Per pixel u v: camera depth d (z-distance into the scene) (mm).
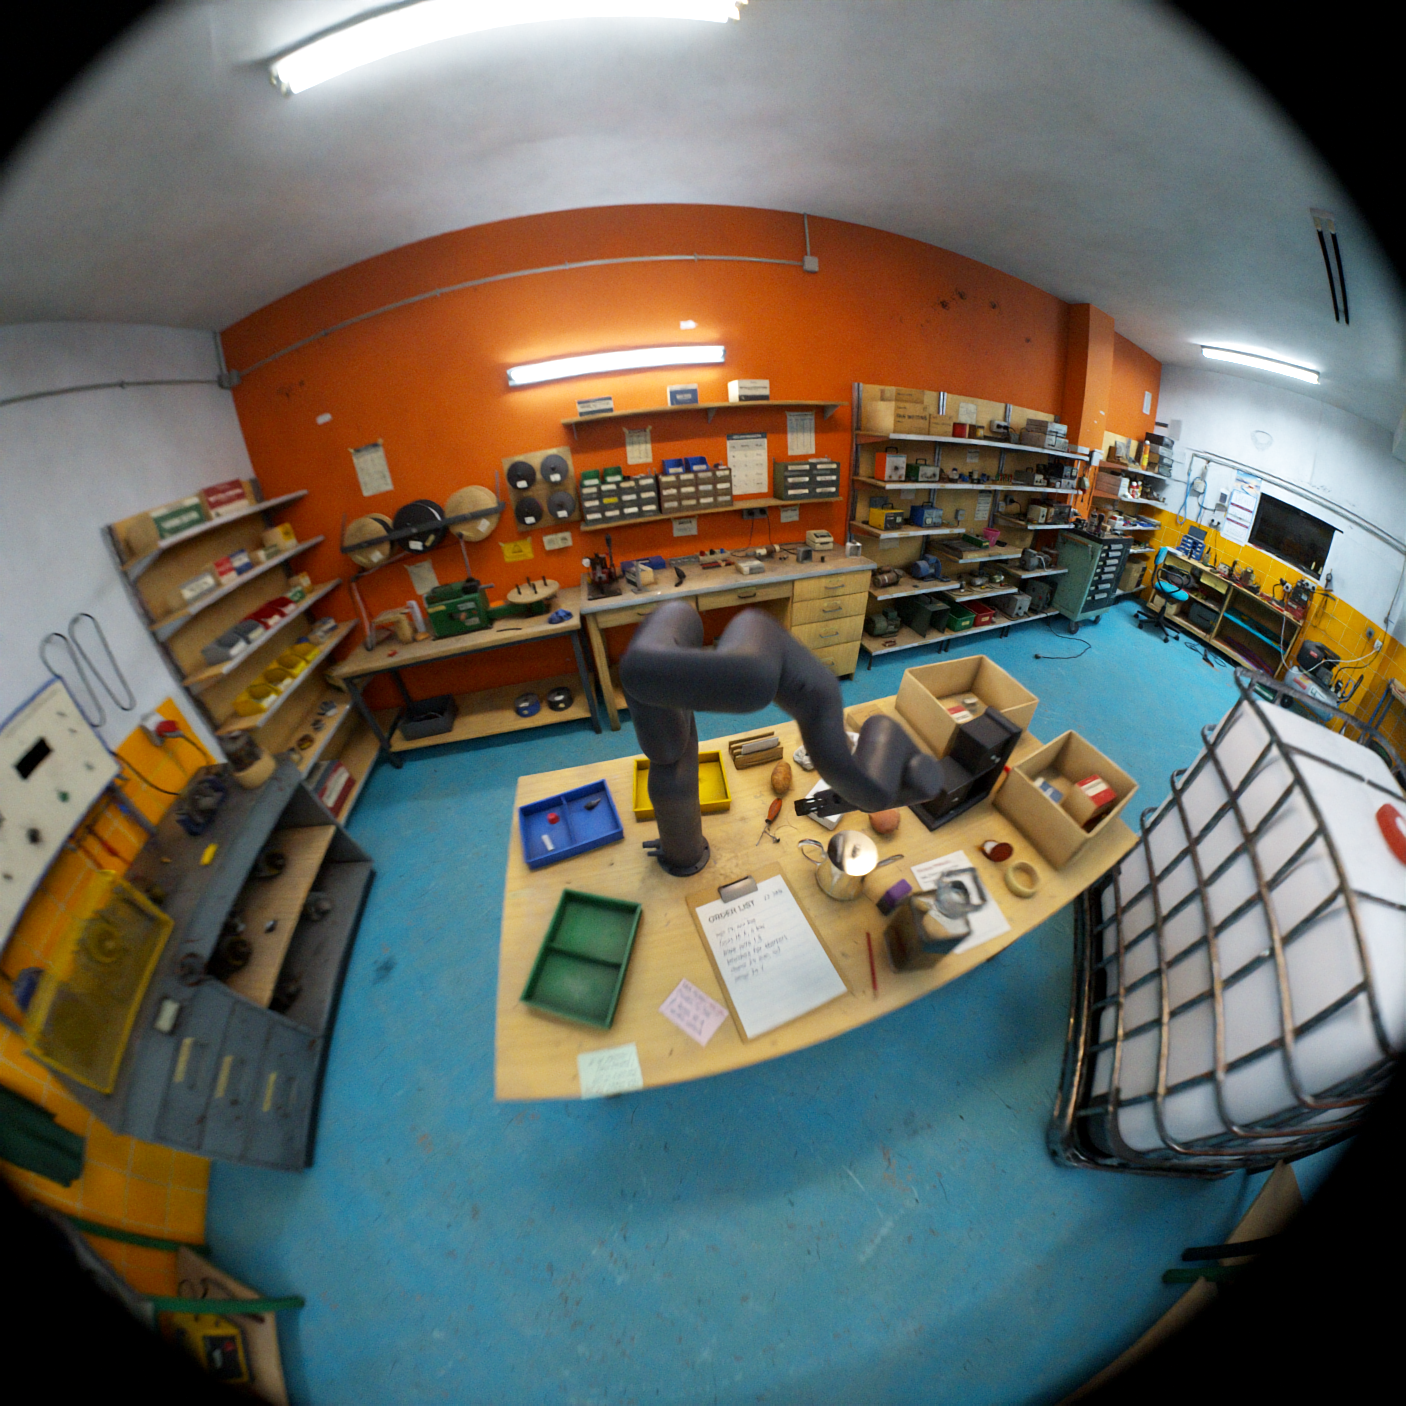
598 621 2083
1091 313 1660
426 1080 935
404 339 1576
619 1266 466
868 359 2047
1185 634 2536
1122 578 3083
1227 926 345
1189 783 686
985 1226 348
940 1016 983
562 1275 428
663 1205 636
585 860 874
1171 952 505
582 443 2098
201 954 616
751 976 620
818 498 2350
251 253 761
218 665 1241
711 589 2085
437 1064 992
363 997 1168
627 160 1037
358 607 2296
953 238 1460
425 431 1870
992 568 2924
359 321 1448
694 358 1913
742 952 661
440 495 2076
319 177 584
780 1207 594
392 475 1946
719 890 767
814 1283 363
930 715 1000
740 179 1215
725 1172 712
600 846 904
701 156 1034
